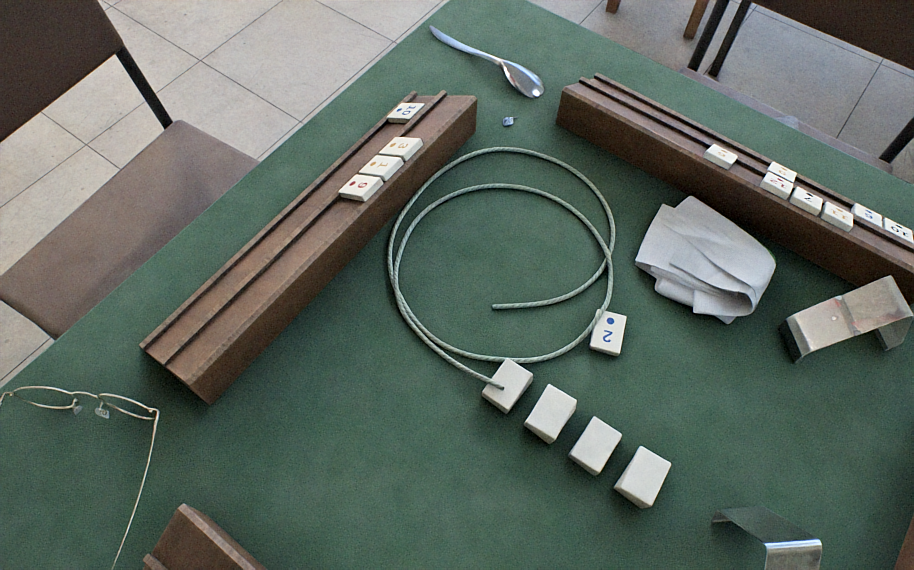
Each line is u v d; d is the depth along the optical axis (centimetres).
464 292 60.8
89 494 51.2
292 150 69.1
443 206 65.7
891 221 63.6
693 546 50.0
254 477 52.1
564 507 51.3
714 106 73.3
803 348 56.2
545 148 69.7
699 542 50.1
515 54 77.0
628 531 50.5
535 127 71.2
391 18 190.8
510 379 54.9
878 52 98.5
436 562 49.2
